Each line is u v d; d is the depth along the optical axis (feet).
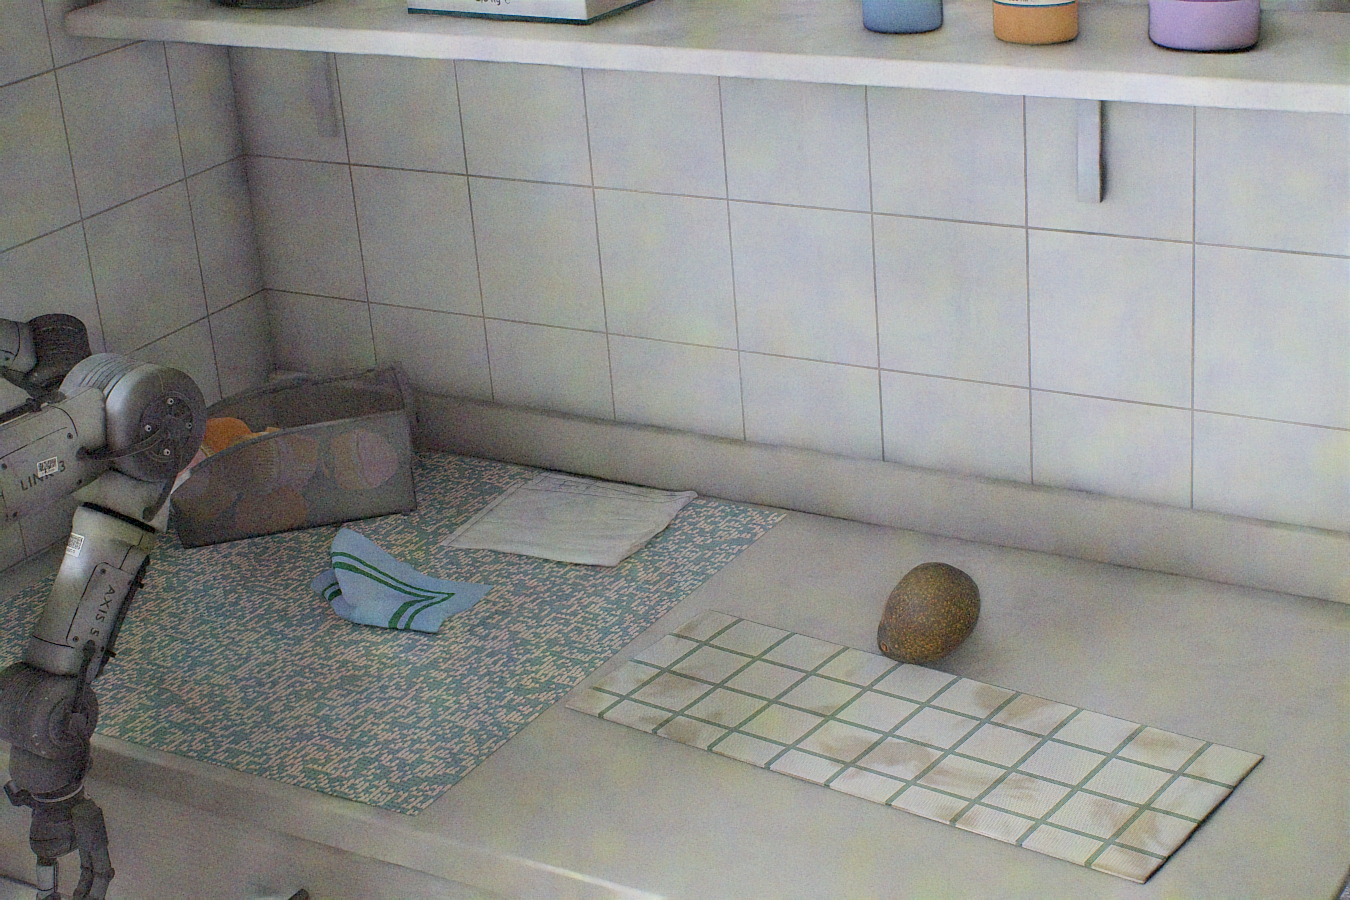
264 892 6.370
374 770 6.046
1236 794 5.616
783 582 6.893
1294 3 6.008
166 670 6.671
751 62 6.057
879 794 5.722
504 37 6.449
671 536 7.252
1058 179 6.538
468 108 7.532
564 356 7.705
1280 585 6.564
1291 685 6.086
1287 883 5.254
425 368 8.047
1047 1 5.805
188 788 6.162
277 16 6.973
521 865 5.603
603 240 7.445
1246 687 6.094
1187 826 5.481
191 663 6.700
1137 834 5.467
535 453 7.831
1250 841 5.423
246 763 6.133
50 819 5.600
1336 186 6.129
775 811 5.710
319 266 8.129
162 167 7.782
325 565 7.255
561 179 7.442
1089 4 6.250
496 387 7.910
